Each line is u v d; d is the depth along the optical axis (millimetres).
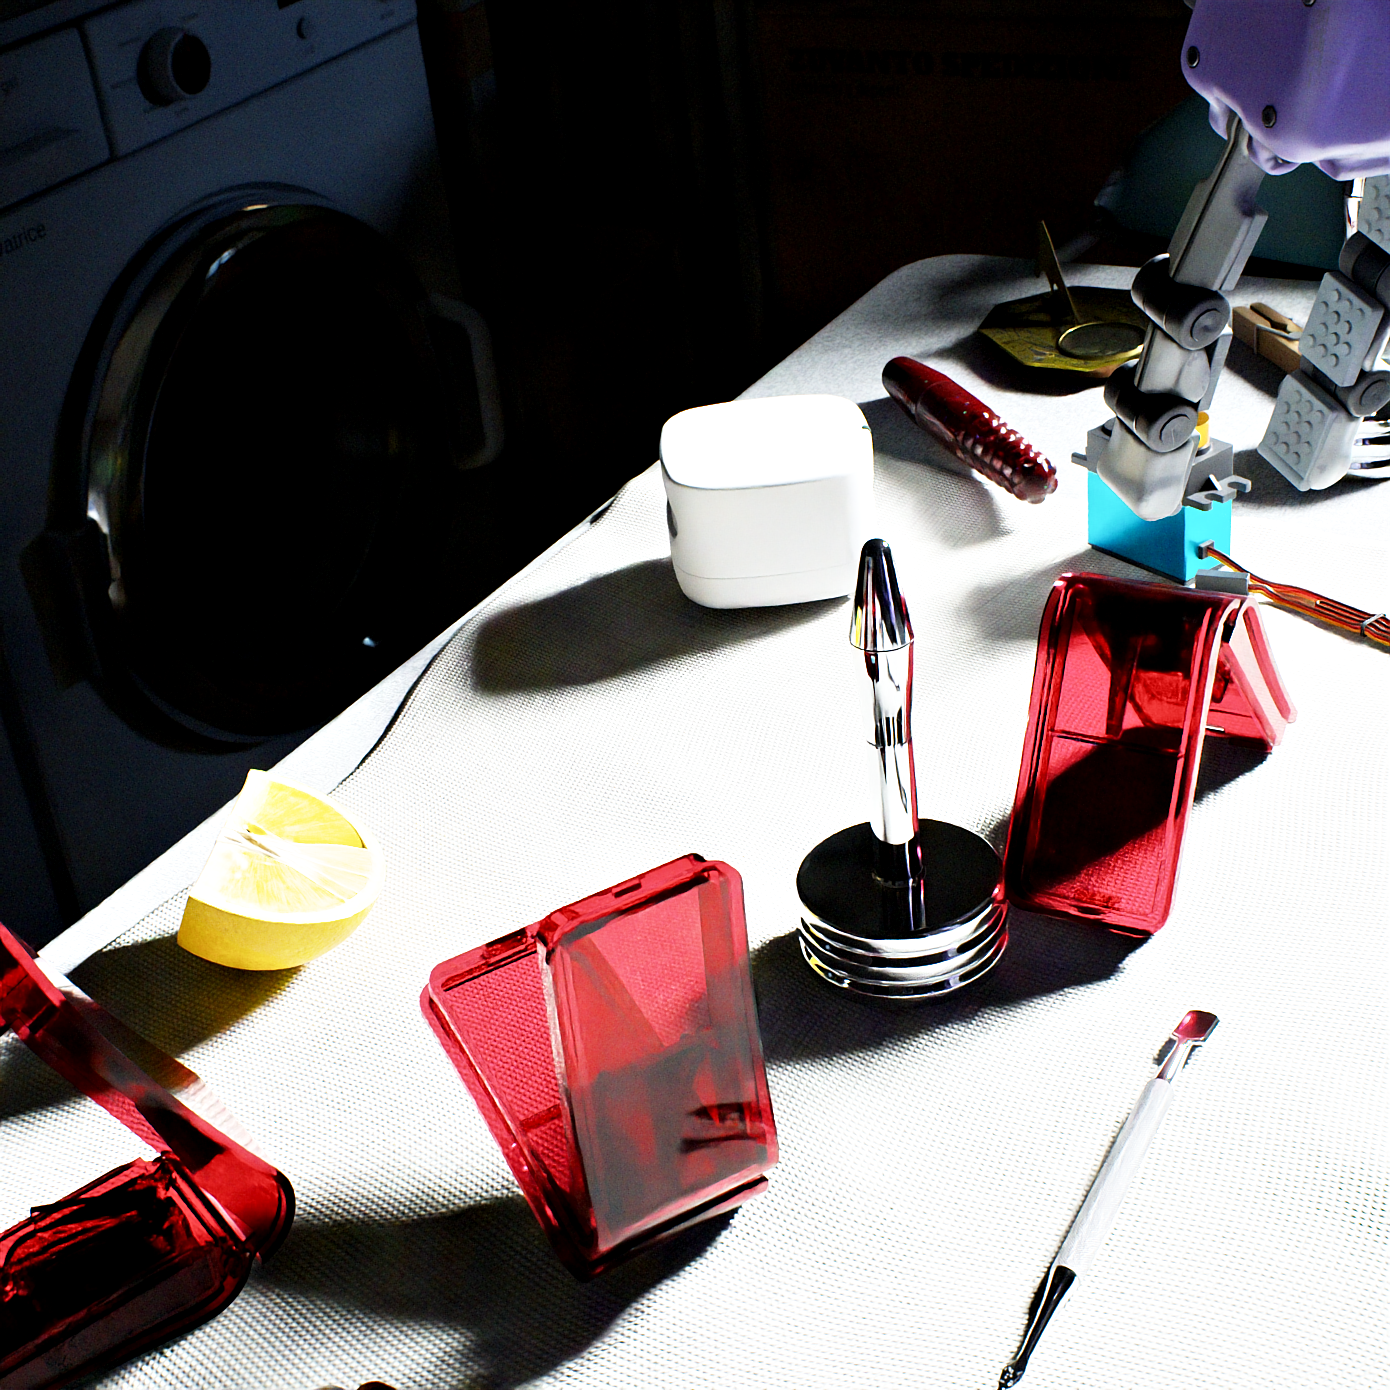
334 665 2024
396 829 646
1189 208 499
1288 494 761
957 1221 493
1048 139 1977
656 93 2579
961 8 1975
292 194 1901
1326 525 740
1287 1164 497
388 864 632
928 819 581
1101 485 725
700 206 2621
